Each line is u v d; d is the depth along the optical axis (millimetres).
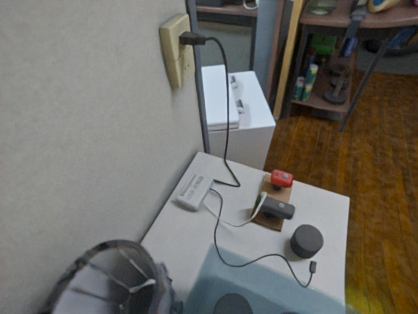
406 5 1156
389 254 1104
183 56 457
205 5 1391
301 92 1600
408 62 2155
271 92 1668
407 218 1213
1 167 243
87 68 294
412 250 1120
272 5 1166
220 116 959
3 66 224
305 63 1835
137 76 385
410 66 2111
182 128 589
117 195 424
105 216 409
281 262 491
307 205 574
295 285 462
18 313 325
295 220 550
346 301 991
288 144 1581
